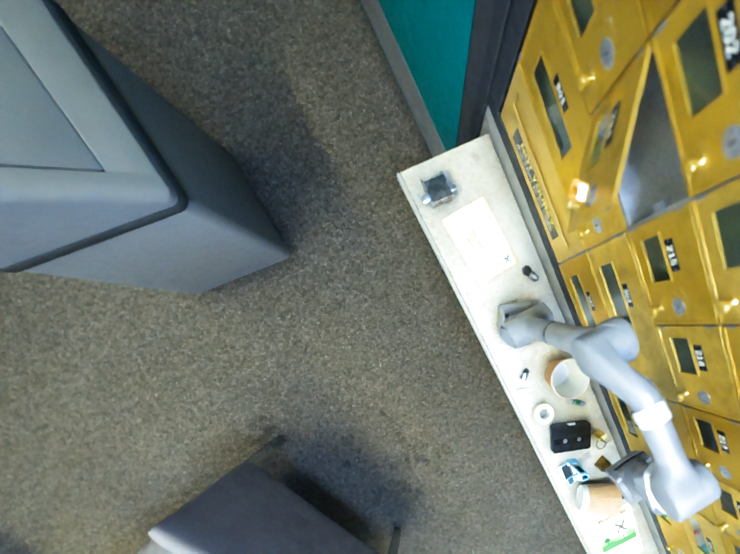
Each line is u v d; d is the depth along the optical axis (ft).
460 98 2.651
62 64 1.976
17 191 1.783
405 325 4.816
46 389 4.007
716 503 2.211
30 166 1.827
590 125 1.505
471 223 2.645
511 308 2.798
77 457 4.240
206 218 2.697
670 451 1.469
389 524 5.476
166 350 4.202
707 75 1.162
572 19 1.338
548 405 3.121
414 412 5.143
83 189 1.970
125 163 2.126
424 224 2.572
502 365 2.987
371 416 5.001
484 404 5.386
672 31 1.029
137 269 2.968
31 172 1.819
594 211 1.330
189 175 2.653
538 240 2.691
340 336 4.644
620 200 1.635
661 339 1.857
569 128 1.684
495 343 2.925
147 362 4.184
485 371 5.262
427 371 5.044
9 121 1.787
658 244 1.726
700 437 2.006
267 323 4.397
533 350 3.025
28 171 1.811
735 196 1.105
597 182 1.350
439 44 2.510
